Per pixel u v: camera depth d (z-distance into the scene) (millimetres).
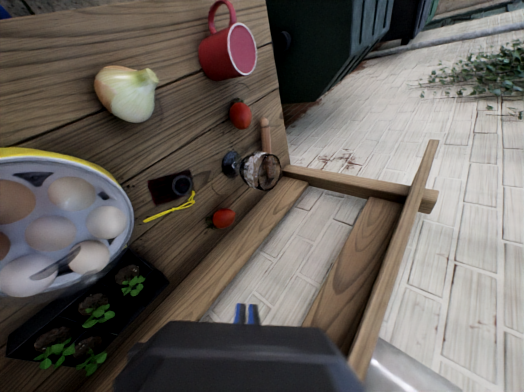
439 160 689
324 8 636
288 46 745
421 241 490
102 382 391
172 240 466
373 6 713
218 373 76
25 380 325
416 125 893
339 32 652
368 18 709
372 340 210
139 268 377
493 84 980
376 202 546
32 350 300
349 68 907
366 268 420
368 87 1456
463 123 807
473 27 1923
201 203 501
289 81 875
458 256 443
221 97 455
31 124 252
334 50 693
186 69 378
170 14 332
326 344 95
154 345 86
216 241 585
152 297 426
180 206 451
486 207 514
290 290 489
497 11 2388
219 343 90
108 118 310
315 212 662
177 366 78
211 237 564
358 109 1206
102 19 273
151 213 407
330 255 530
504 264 410
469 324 355
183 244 494
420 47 1583
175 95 376
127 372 82
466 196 550
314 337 100
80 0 787
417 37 2275
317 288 476
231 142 519
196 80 399
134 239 395
